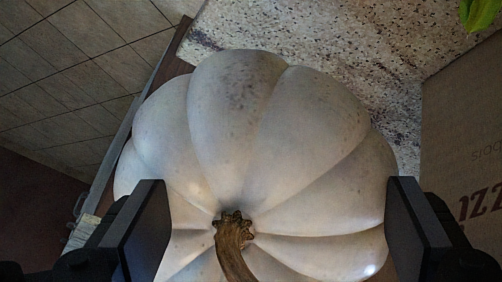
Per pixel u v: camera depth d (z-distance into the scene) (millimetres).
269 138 122
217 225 135
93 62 2126
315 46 404
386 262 478
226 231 126
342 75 430
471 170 303
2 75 2463
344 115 129
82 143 3048
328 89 133
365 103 459
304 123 123
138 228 107
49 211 3335
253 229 135
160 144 129
